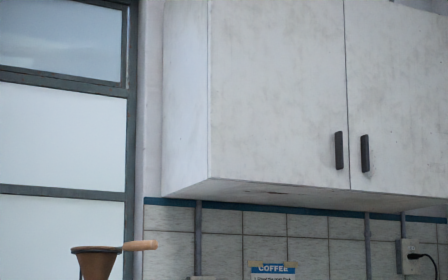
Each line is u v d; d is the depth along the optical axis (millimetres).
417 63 1911
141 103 1884
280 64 1685
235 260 1908
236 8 1648
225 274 1886
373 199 1881
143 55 1899
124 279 1823
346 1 1821
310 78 1722
